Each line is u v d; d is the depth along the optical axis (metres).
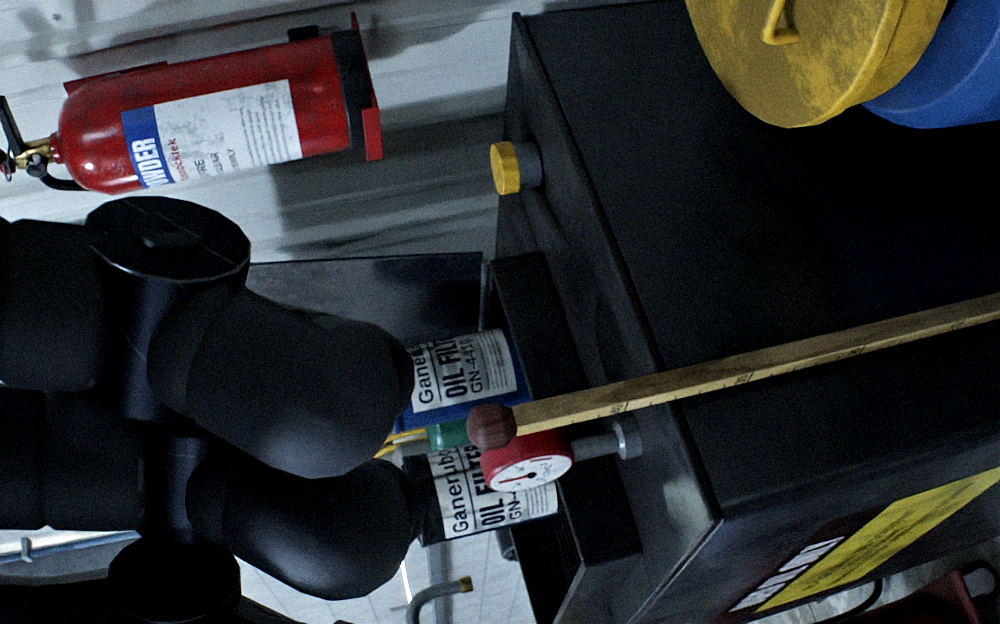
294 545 0.077
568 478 1.086
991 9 0.669
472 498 1.115
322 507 0.078
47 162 1.029
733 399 0.866
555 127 1.049
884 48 0.655
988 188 1.028
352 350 0.068
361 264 1.233
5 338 0.064
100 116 0.983
